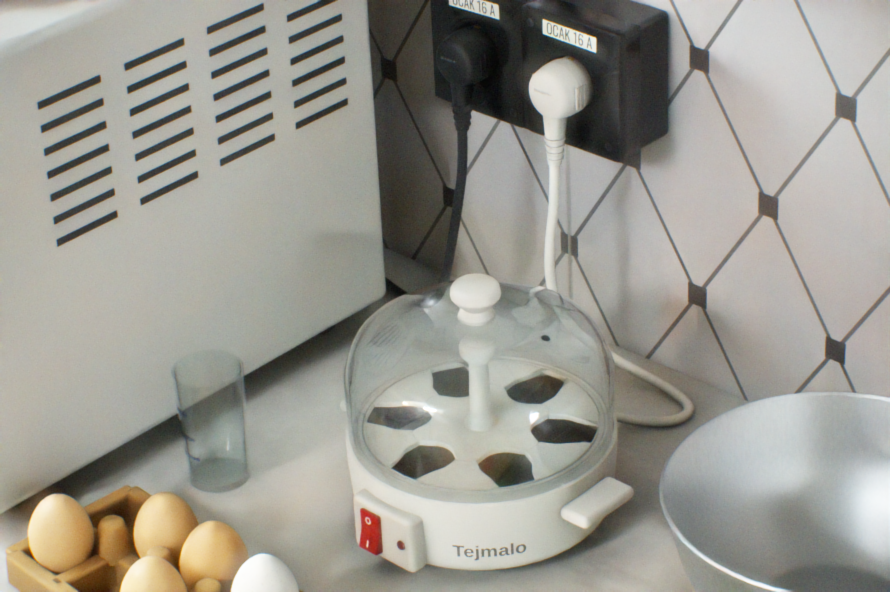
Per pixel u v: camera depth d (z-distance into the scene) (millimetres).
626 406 1625
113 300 1518
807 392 1583
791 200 1523
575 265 1696
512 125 1682
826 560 1450
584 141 1557
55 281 1474
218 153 1547
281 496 1549
